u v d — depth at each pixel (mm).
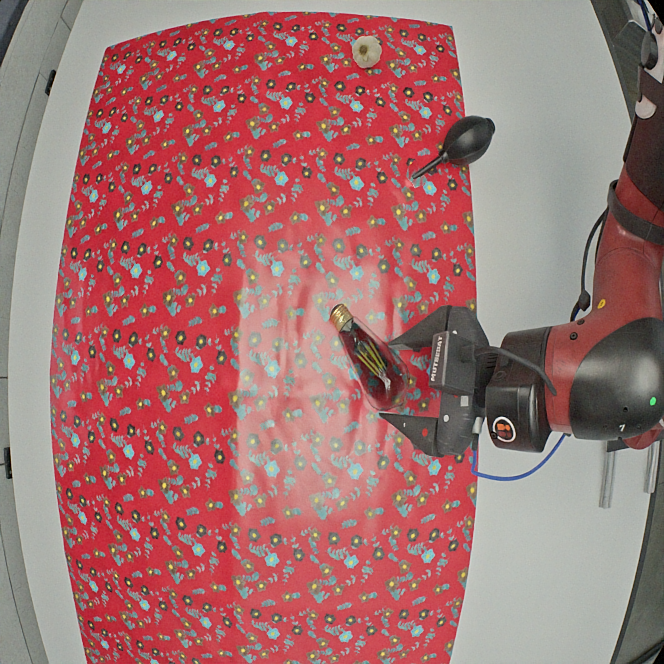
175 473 517
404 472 517
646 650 1135
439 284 532
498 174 543
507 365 319
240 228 532
